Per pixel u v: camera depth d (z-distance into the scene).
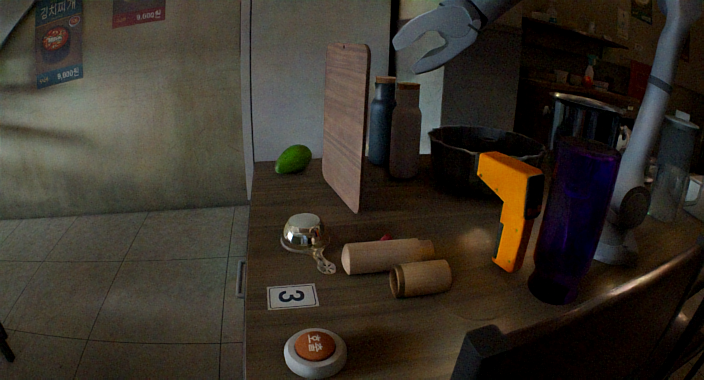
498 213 0.660
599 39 2.201
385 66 1.549
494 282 0.466
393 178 0.804
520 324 0.387
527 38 2.318
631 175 0.459
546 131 2.175
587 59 2.499
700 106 3.185
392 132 0.770
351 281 0.466
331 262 0.504
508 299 0.432
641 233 0.584
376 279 0.472
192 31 1.818
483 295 0.441
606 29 2.437
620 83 2.677
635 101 2.299
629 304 0.237
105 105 1.820
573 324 0.211
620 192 0.460
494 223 0.623
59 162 1.839
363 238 0.567
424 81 1.297
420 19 0.462
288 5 1.351
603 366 0.276
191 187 2.171
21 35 1.417
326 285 0.456
